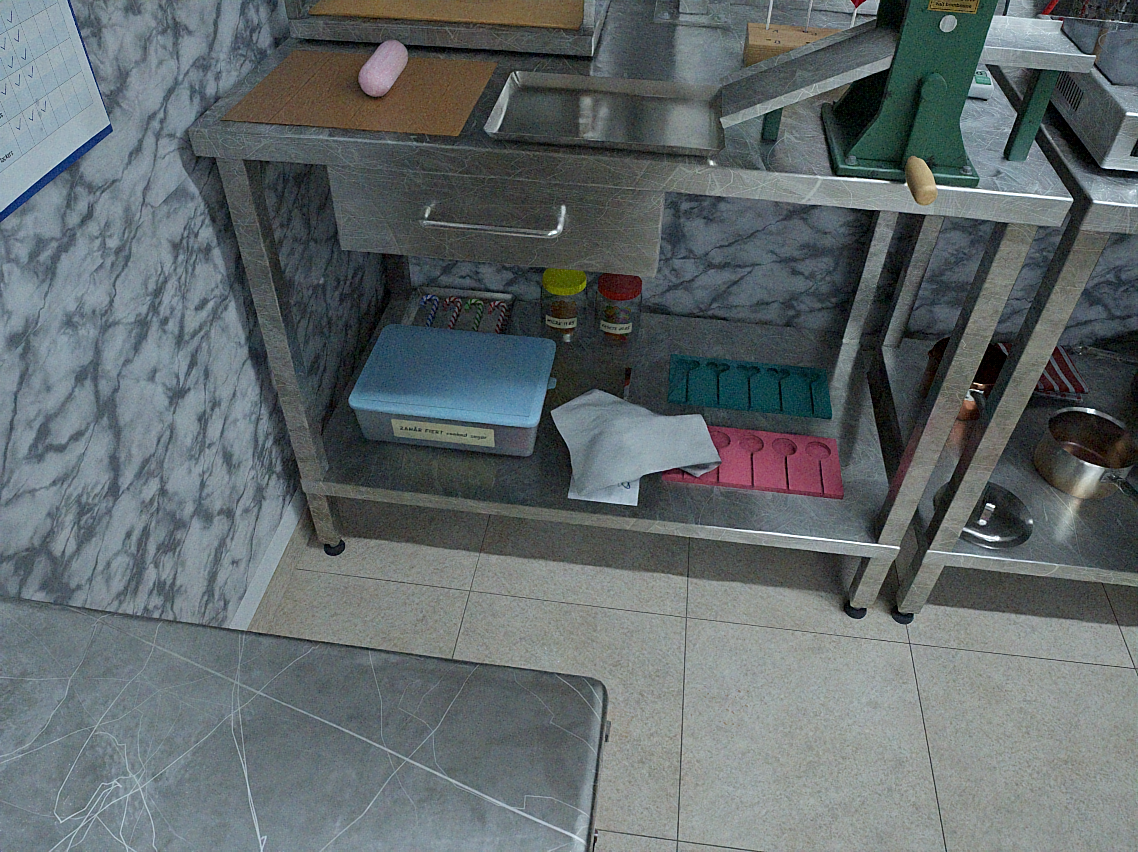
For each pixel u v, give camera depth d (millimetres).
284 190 1463
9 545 888
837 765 1409
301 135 1077
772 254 1889
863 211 1791
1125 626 1621
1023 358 1183
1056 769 1407
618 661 1549
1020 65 942
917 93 964
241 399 1388
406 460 1607
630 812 1346
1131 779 1394
